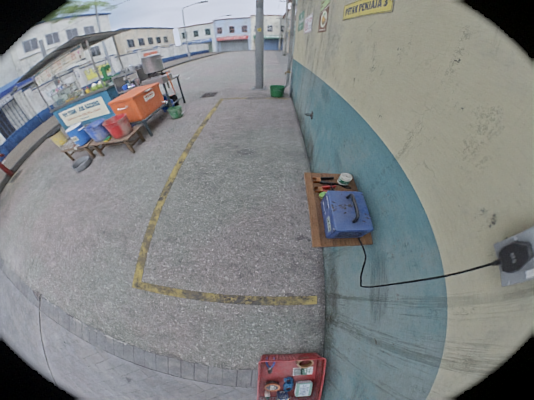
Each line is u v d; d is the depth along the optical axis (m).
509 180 0.128
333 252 0.956
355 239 0.590
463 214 0.233
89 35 0.665
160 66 1.727
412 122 0.364
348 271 0.731
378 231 0.555
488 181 0.174
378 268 0.511
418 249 0.352
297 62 1.993
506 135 0.115
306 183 0.750
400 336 0.273
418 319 0.254
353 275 0.675
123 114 1.538
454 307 0.177
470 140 0.200
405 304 0.326
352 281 0.670
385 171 0.529
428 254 0.313
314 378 0.537
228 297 0.951
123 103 1.524
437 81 0.222
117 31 1.028
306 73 1.543
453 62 0.144
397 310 0.344
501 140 0.129
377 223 0.568
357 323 0.513
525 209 0.095
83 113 2.048
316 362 0.634
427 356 0.144
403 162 0.433
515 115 0.080
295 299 0.947
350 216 0.535
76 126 1.364
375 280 0.508
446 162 0.277
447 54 0.142
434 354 0.132
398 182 0.462
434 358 0.122
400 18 0.167
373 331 0.397
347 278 0.724
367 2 0.205
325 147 1.180
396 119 0.430
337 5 0.397
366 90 0.555
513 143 0.105
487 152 0.167
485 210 0.180
